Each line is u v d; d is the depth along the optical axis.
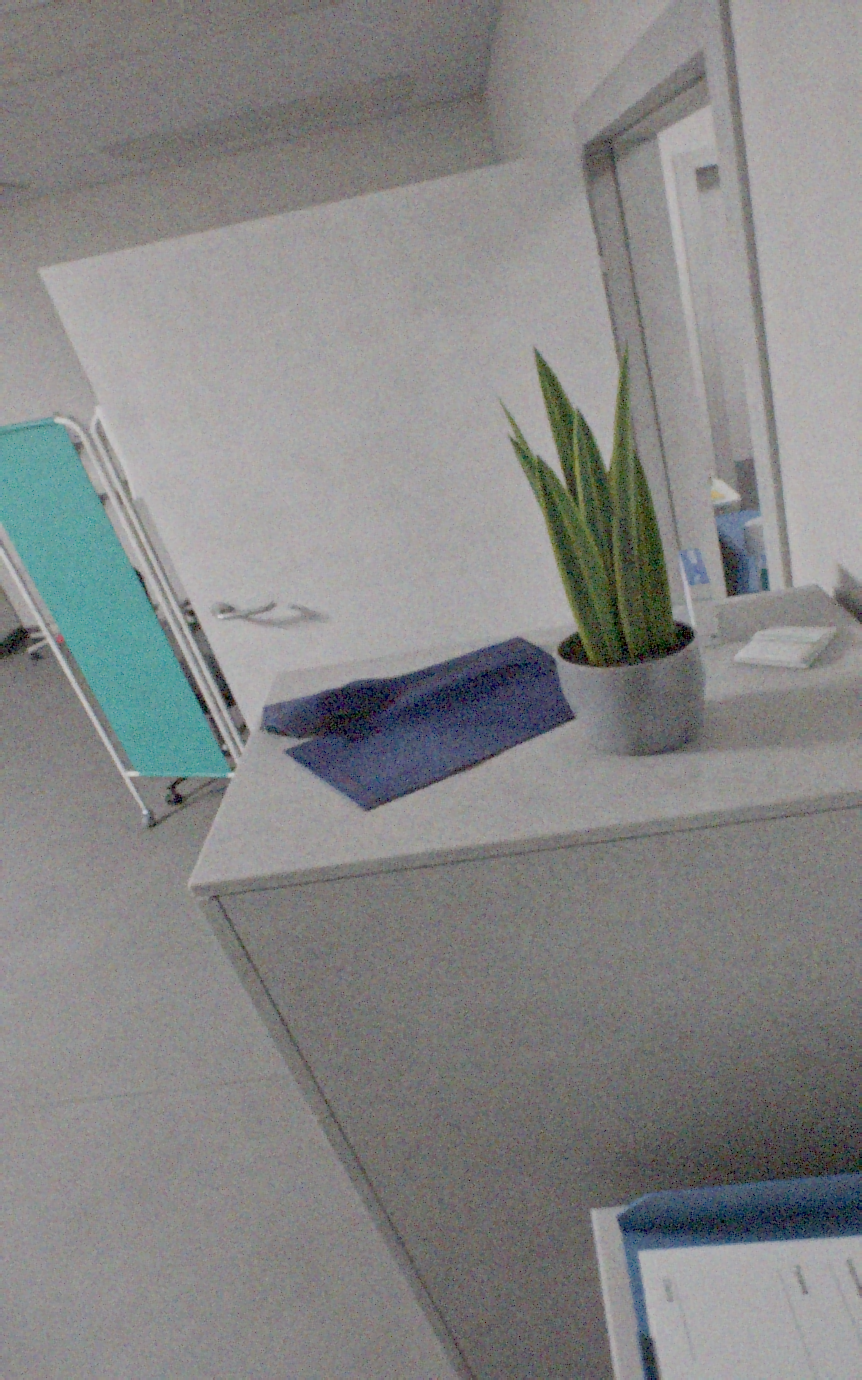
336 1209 1.950
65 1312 1.861
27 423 2.712
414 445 2.365
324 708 1.025
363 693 1.067
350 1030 0.909
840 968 0.853
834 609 1.074
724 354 5.488
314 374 2.283
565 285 2.171
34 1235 2.036
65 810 3.833
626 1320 0.850
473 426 2.338
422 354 2.254
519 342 2.236
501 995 0.880
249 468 2.404
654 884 0.808
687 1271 0.814
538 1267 1.108
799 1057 0.914
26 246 5.048
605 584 0.812
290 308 2.209
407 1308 1.737
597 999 0.880
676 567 2.573
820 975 0.858
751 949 0.844
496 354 2.250
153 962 2.816
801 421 1.117
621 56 1.552
